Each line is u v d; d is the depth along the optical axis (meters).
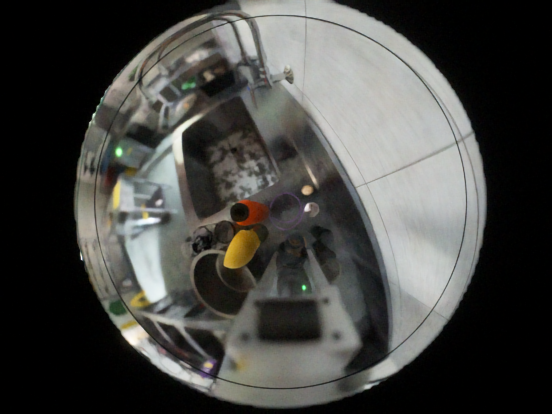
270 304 0.062
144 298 1.424
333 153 0.268
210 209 0.633
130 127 0.904
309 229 0.449
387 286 0.219
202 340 0.495
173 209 1.480
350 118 0.168
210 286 0.384
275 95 0.375
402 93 0.063
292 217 0.460
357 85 0.112
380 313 0.258
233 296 0.408
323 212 0.451
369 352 0.266
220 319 0.456
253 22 0.070
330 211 0.443
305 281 0.360
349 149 0.217
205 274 0.389
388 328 0.196
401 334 0.133
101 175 0.964
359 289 0.401
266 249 0.457
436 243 0.083
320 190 0.453
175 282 1.370
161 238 1.464
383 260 0.238
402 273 0.168
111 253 1.140
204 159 0.782
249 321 0.059
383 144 0.134
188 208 0.510
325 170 0.328
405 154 0.105
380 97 0.094
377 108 0.109
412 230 0.131
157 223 1.499
